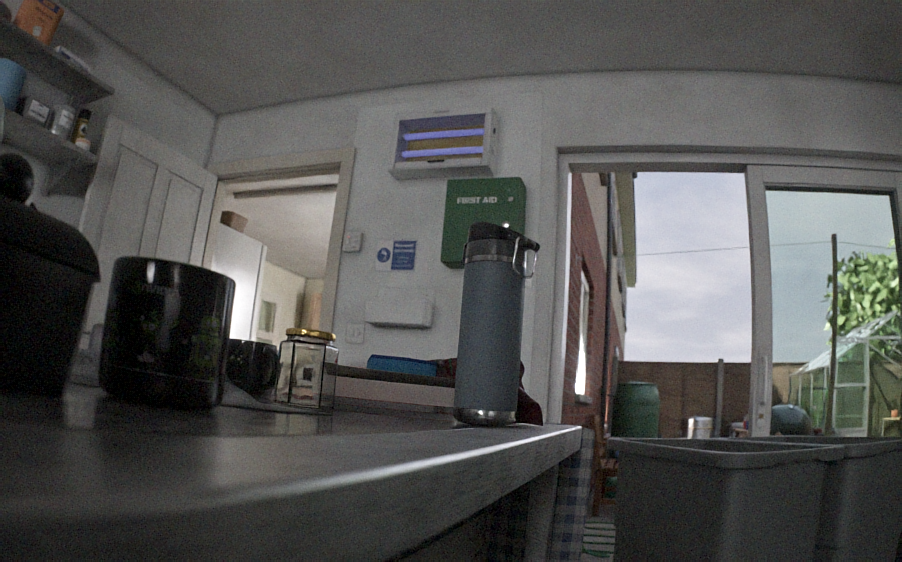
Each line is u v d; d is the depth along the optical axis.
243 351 0.919
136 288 0.320
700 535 0.797
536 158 2.499
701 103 2.317
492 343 0.695
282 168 2.928
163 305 0.322
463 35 2.339
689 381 8.994
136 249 2.501
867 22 1.695
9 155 0.228
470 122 2.592
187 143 2.960
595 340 5.580
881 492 0.776
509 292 0.712
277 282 7.292
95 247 2.247
